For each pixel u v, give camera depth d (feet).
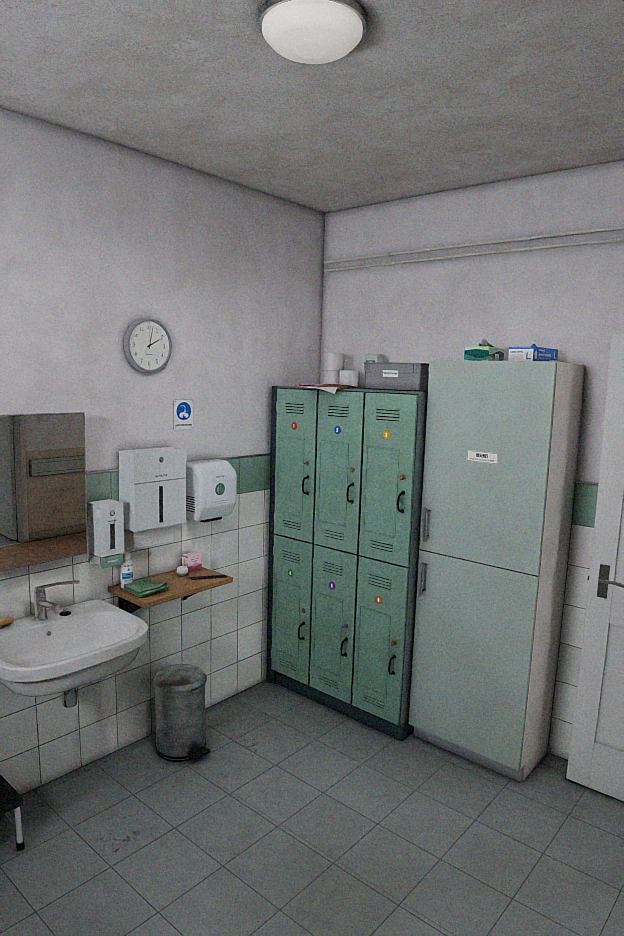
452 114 7.413
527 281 9.716
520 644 8.949
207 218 10.072
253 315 11.096
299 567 11.391
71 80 6.730
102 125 8.012
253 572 11.810
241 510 11.386
